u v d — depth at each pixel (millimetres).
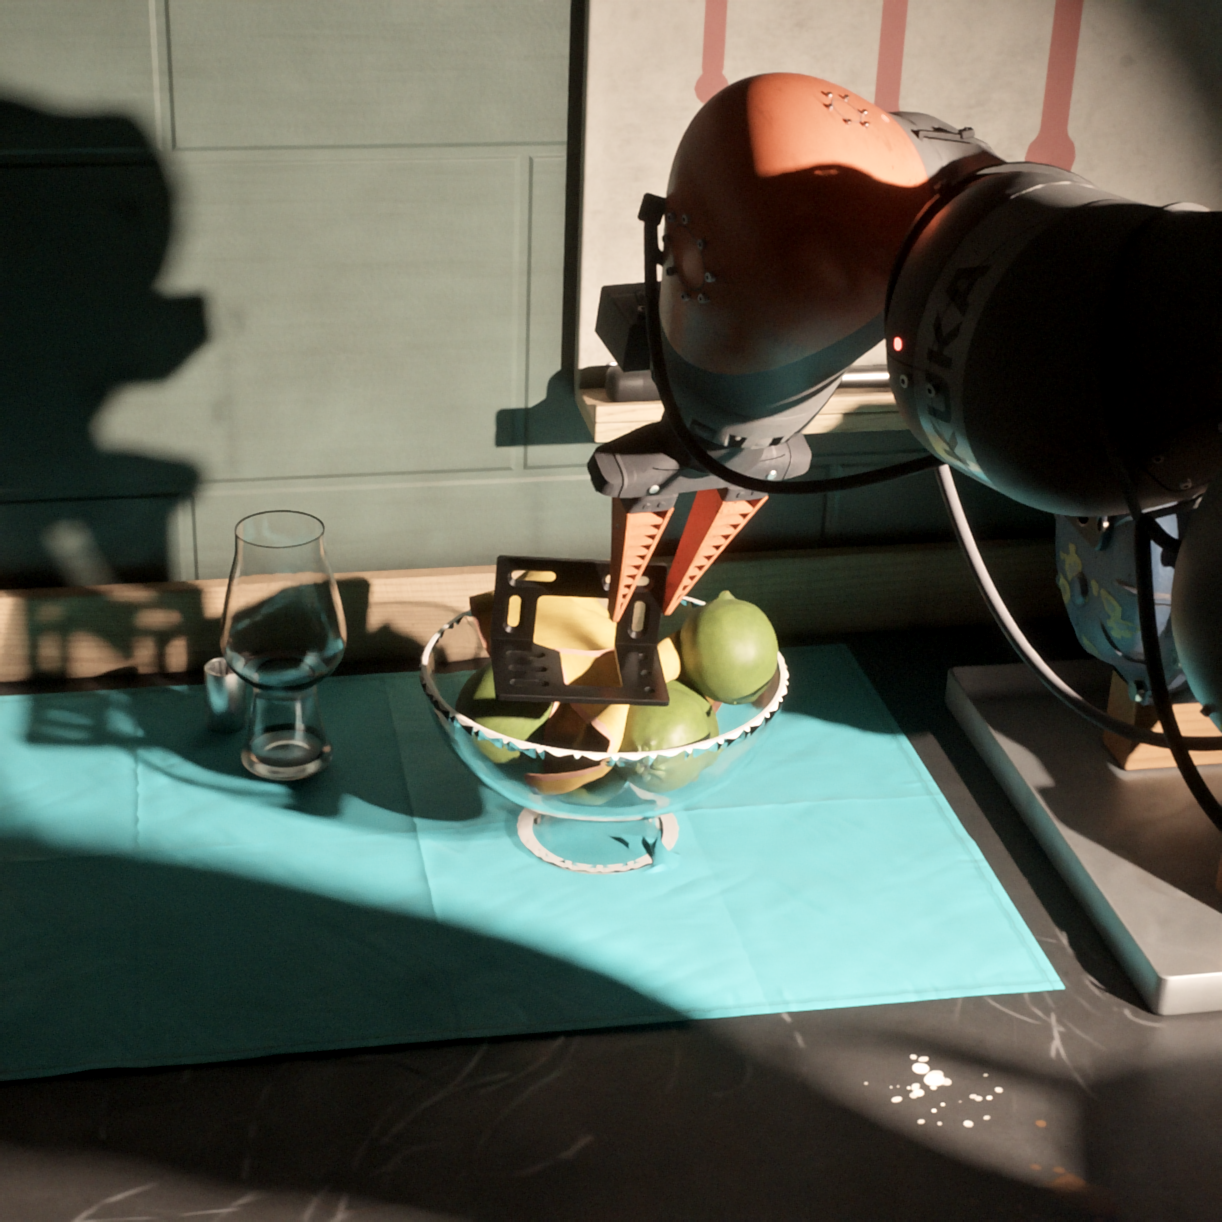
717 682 1438
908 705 1693
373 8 1534
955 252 944
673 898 1443
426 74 1561
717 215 1064
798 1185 1207
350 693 1677
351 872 1461
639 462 1231
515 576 1717
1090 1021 1347
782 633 1784
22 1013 1315
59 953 1371
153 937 1386
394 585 1701
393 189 1593
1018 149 1650
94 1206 1174
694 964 1379
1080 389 895
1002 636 1802
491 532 1727
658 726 1372
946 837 1524
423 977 1357
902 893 1458
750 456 1225
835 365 1130
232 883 1443
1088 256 899
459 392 1671
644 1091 1273
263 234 1589
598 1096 1268
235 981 1350
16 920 1401
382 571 1710
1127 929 1383
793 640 1784
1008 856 1508
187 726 1624
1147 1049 1324
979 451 941
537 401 1686
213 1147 1218
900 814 1550
